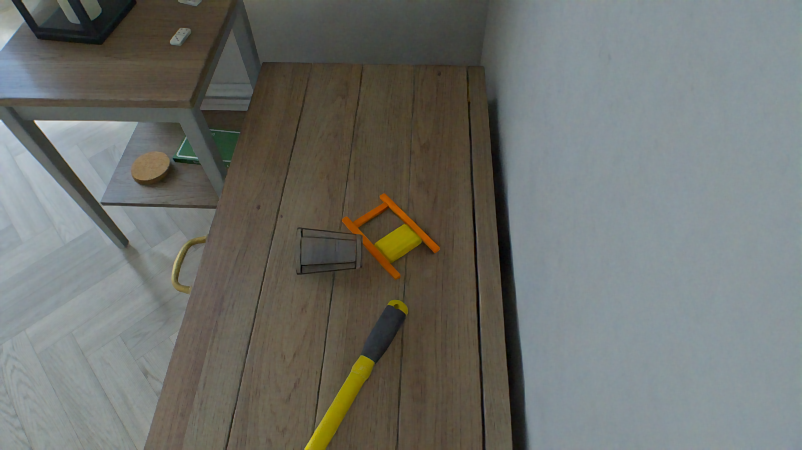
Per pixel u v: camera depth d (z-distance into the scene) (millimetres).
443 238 831
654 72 335
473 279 787
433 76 1061
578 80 501
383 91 1036
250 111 1008
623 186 383
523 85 776
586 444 443
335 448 649
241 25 1191
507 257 871
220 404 682
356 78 1061
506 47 945
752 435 224
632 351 357
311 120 991
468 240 828
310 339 734
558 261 555
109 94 895
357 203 874
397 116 994
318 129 977
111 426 1105
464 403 680
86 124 1650
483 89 1037
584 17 486
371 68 1079
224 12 1033
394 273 779
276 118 995
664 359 310
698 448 268
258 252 820
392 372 706
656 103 331
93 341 1220
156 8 1047
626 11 384
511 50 890
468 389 691
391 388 693
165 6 1050
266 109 1011
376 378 701
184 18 1024
